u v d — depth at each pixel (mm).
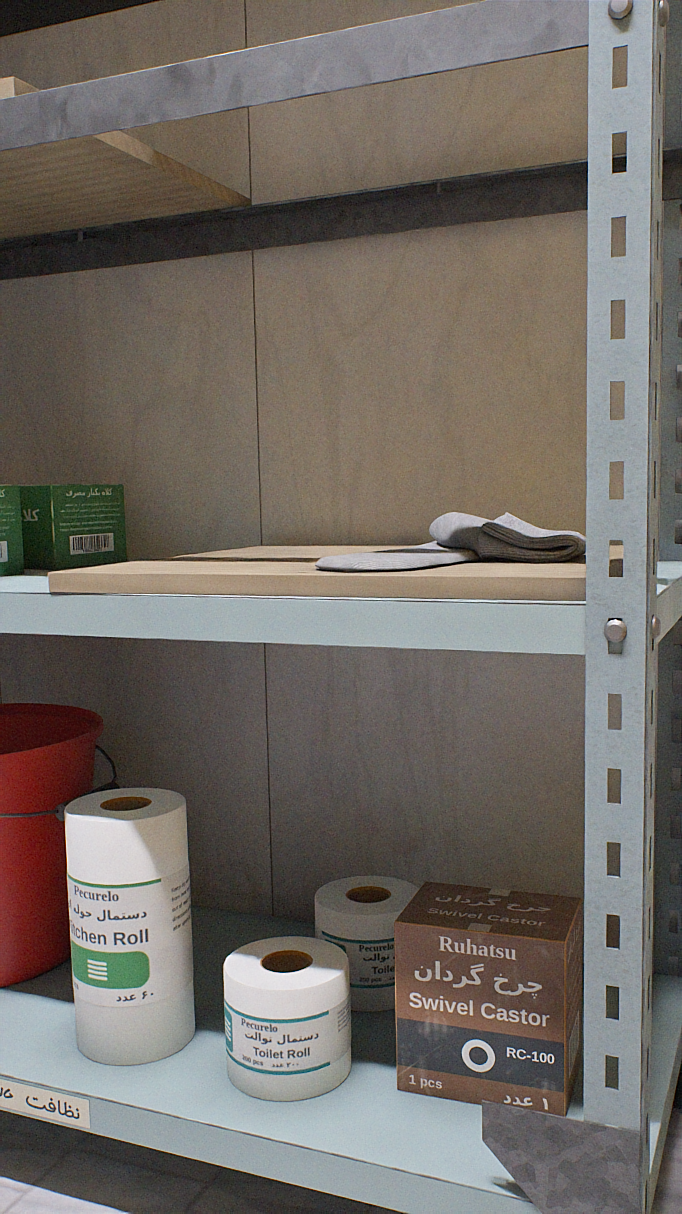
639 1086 722
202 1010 1056
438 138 1122
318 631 777
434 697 1197
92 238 1271
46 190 1080
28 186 1065
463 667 1180
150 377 1290
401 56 705
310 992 888
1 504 1048
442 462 1162
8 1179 990
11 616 884
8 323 1361
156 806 973
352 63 718
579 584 709
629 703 694
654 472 696
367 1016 1037
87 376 1324
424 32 697
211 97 761
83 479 1344
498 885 1194
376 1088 912
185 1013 985
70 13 1274
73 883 956
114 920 939
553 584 716
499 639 725
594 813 712
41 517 1134
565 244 1085
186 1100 900
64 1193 969
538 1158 754
